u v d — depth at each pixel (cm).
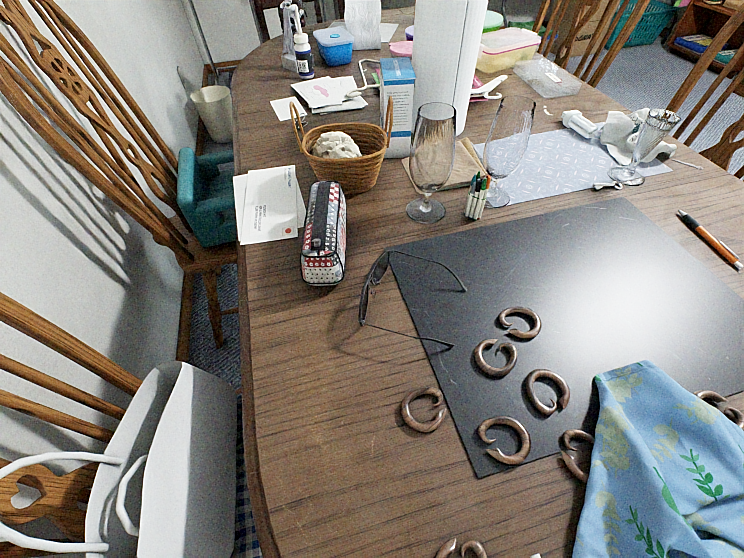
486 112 93.1
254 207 70.6
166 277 133.4
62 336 54.1
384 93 69.4
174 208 106.1
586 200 69.2
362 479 39.6
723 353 47.5
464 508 37.6
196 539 46.2
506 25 284.8
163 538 41.7
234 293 153.0
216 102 212.4
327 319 53.3
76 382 76.0
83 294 84.7
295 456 41.3
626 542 34.5
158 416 60.2
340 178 68.3
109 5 136.7
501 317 51.1
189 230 111.1
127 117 99.5
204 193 109.2
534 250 60.6
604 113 91.0
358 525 36.9
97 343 85.8
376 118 92.8
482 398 44.7
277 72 114.5
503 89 101.6
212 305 121.1
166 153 113.7
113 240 103.0
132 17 158.6
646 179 72.9
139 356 102.9
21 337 65.0
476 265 58.9
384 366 48.2
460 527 36.5
